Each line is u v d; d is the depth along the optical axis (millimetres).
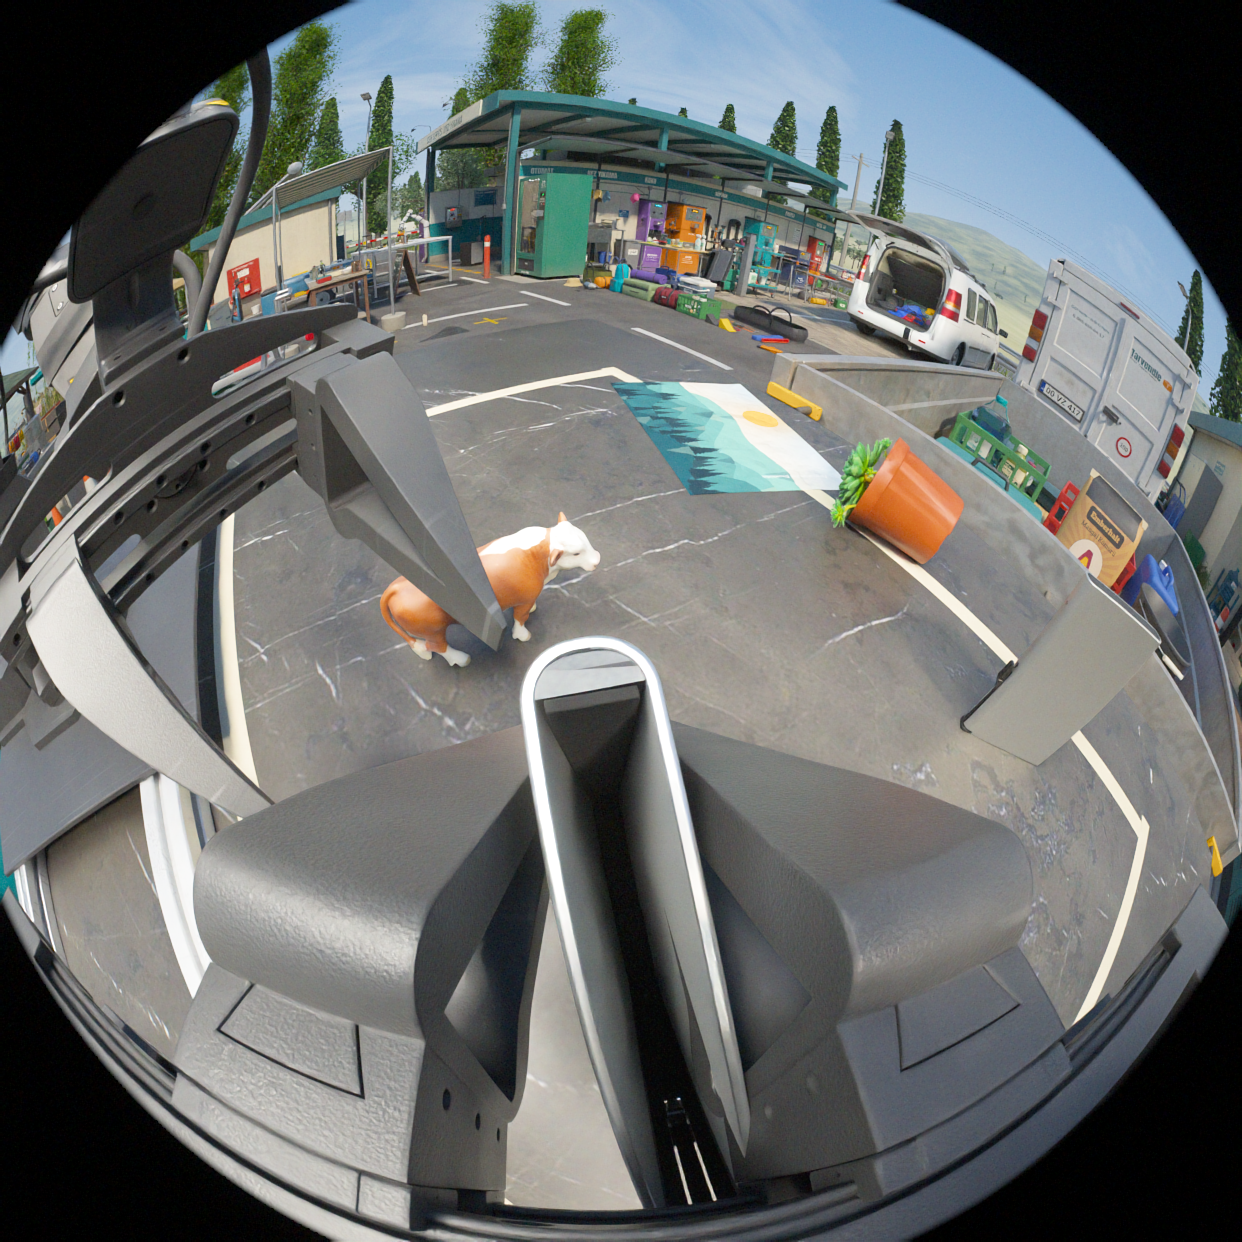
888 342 5851
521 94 3349
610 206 5889
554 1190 93
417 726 268
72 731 155
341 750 250
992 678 331
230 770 56
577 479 450
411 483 93
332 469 112
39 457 1196
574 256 5592
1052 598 482
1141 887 170
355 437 90
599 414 553
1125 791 246
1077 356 2251
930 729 295
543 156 7490
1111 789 250
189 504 88
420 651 274
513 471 453
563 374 643
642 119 4634
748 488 468
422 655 279
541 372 646
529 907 59
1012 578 437
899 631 356
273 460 109
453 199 7387
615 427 532
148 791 162
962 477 551
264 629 300
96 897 116
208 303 92
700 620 344
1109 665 190
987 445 1273
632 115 4501
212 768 54
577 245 5466
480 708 282
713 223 7056
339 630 308
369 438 89
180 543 86
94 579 54
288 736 249
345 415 88
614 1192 94
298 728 254
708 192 6394
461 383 609
